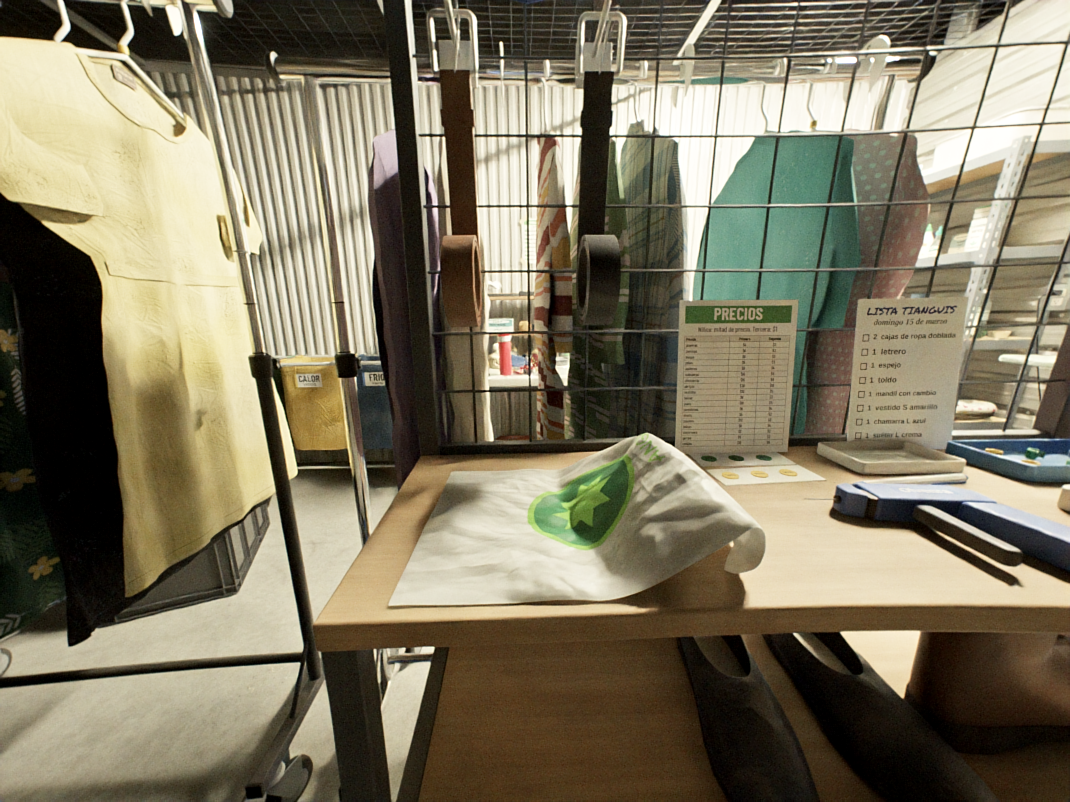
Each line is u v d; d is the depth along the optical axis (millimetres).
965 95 2284
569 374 1045
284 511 937
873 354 537
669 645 584
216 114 748
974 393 2223
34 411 669
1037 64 2004
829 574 298
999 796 419
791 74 746
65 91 626
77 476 719
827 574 298
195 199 847
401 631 258
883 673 543
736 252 873
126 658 1347
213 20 2424
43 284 679
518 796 407
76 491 719
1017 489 437
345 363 835
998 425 2057
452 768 432
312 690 1030
